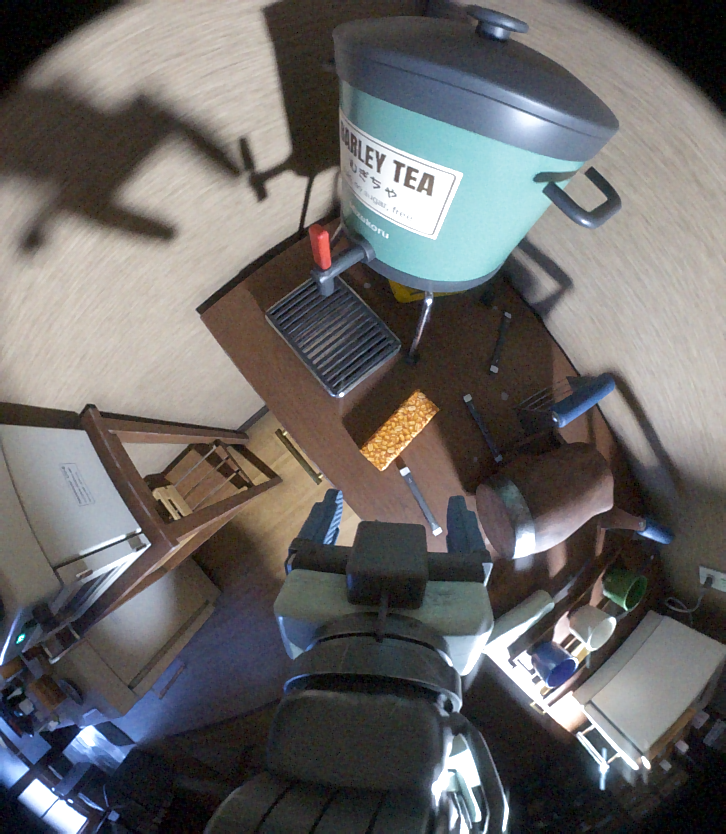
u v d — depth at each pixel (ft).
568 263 1.008
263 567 4.080
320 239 0.660
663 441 1.049
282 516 4.107
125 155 0.453
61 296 0.691
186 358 1.749
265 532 4.097
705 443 0.756
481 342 1.414
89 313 0.875
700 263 0.407
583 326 1.191
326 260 0.764
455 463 1.394
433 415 1.357
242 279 1.501
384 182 0.545
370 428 1.395
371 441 1.346
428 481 1.390
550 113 0.206
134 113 0.334
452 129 0.325
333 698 0.231
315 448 1.390
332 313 1.401
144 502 1.267
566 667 1.140
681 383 0.785
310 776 0.166
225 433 3.336
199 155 0.650
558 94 0.176
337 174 1.170
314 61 0.459
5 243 0.329
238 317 1.406
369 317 1.339
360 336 1.398
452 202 0.521
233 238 1.172
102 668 1.471
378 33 0.177
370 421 1.396
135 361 1.370
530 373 1.412
